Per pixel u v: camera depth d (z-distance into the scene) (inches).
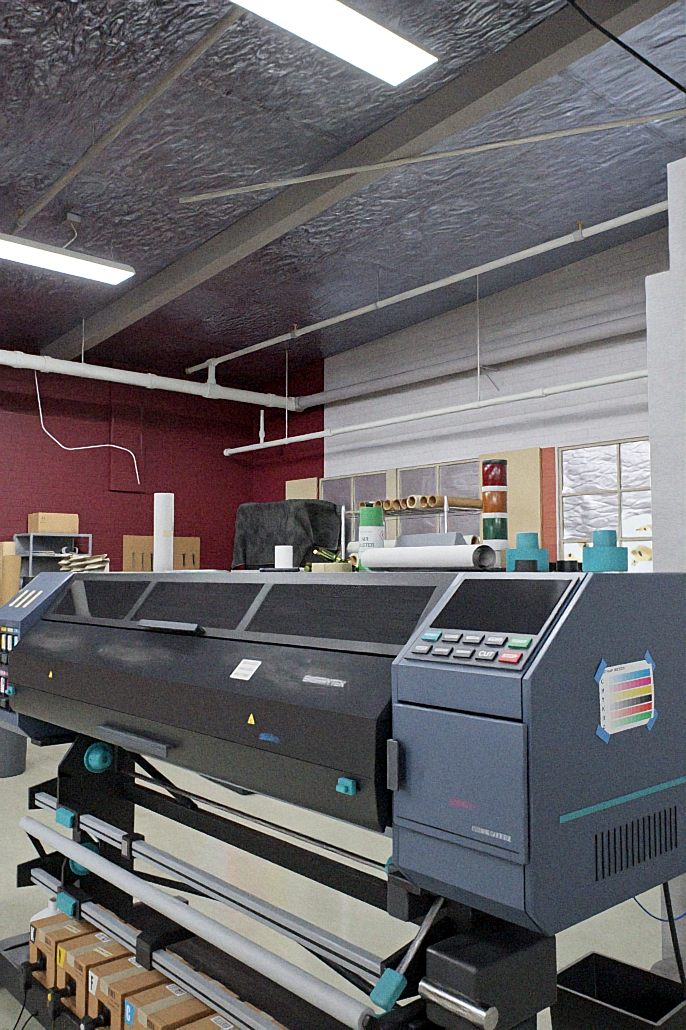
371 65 158.32
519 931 67.64
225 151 204.12
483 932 67.46
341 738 66.38
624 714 62.25
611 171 221.24
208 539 393.93
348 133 198.62
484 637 61.07
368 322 329.31
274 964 73.51
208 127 193.83
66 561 139.42
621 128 201.28
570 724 57.92
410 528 332.57
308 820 192.80
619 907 142.75
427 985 63.82
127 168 209.95
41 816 196.08
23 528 338.02
